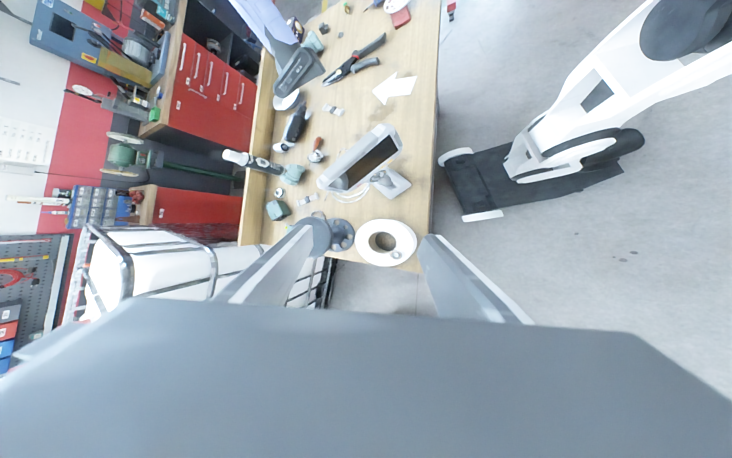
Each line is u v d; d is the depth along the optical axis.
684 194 0.759
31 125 1.317
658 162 0.800
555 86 0.990
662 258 0.770
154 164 1.667
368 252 0.446
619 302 0.813
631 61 0.293
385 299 1.326
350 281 1.481
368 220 0.514
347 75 0.605
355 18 0.613
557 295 0.908
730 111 0.727
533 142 0.586
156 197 1.469
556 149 0.483
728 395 0.671
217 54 2.008
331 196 0.587
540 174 0.734
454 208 1.169
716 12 0.187
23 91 1.295
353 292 1.458
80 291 1.534
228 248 0.854
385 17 0.555
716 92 0.747
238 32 2.548
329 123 0.623
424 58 0.482
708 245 0.721
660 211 0.784
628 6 0.889
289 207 0.678
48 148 1.377
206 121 1.744
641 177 0.818
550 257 0.934
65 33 1.358
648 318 0.772
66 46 1.366
